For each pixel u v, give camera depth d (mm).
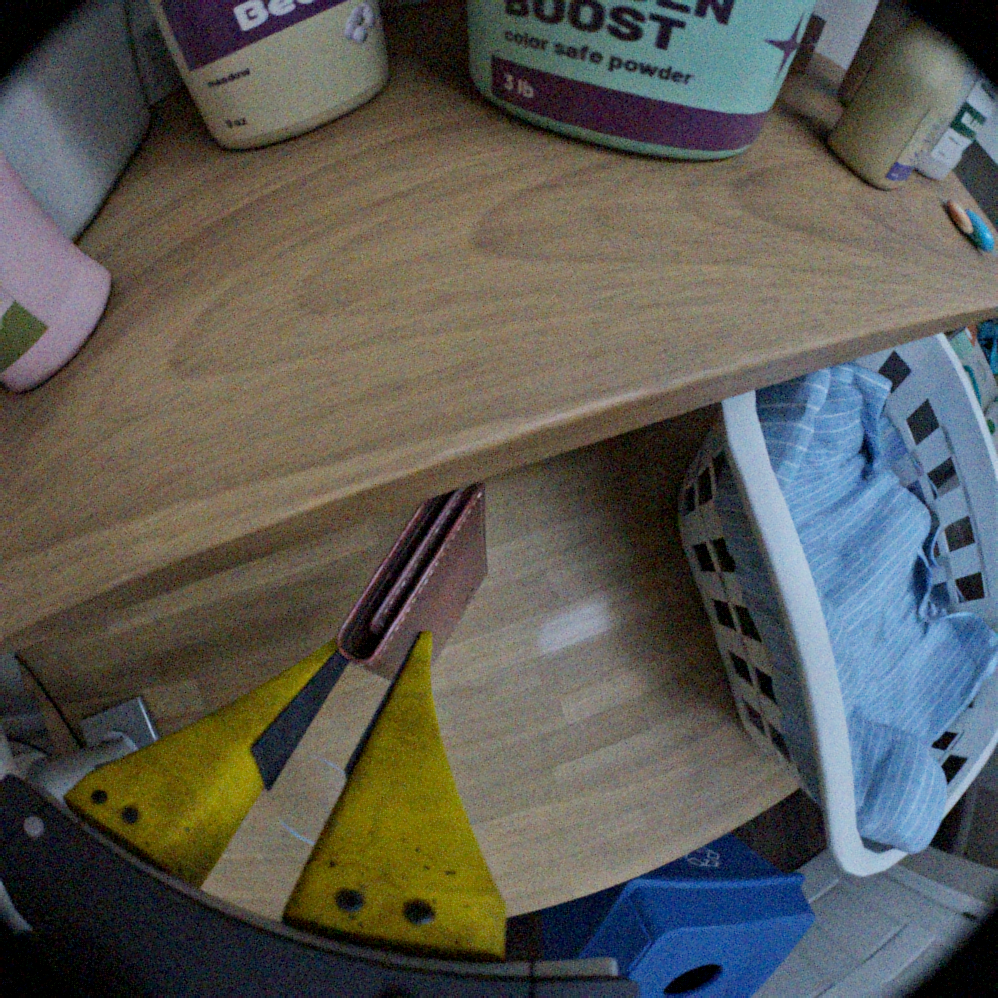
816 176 127
